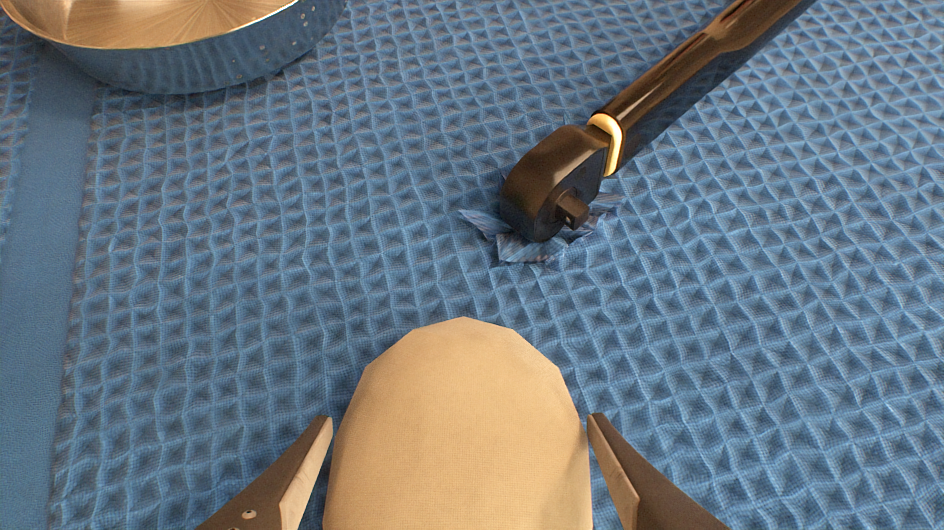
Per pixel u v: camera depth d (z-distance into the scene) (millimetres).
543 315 210
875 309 208
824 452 183
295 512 136
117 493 183
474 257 224
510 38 290
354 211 237
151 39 277
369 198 240
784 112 258
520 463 158
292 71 282
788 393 193
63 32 280
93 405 198
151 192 246
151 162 255
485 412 164
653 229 228
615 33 289
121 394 200
